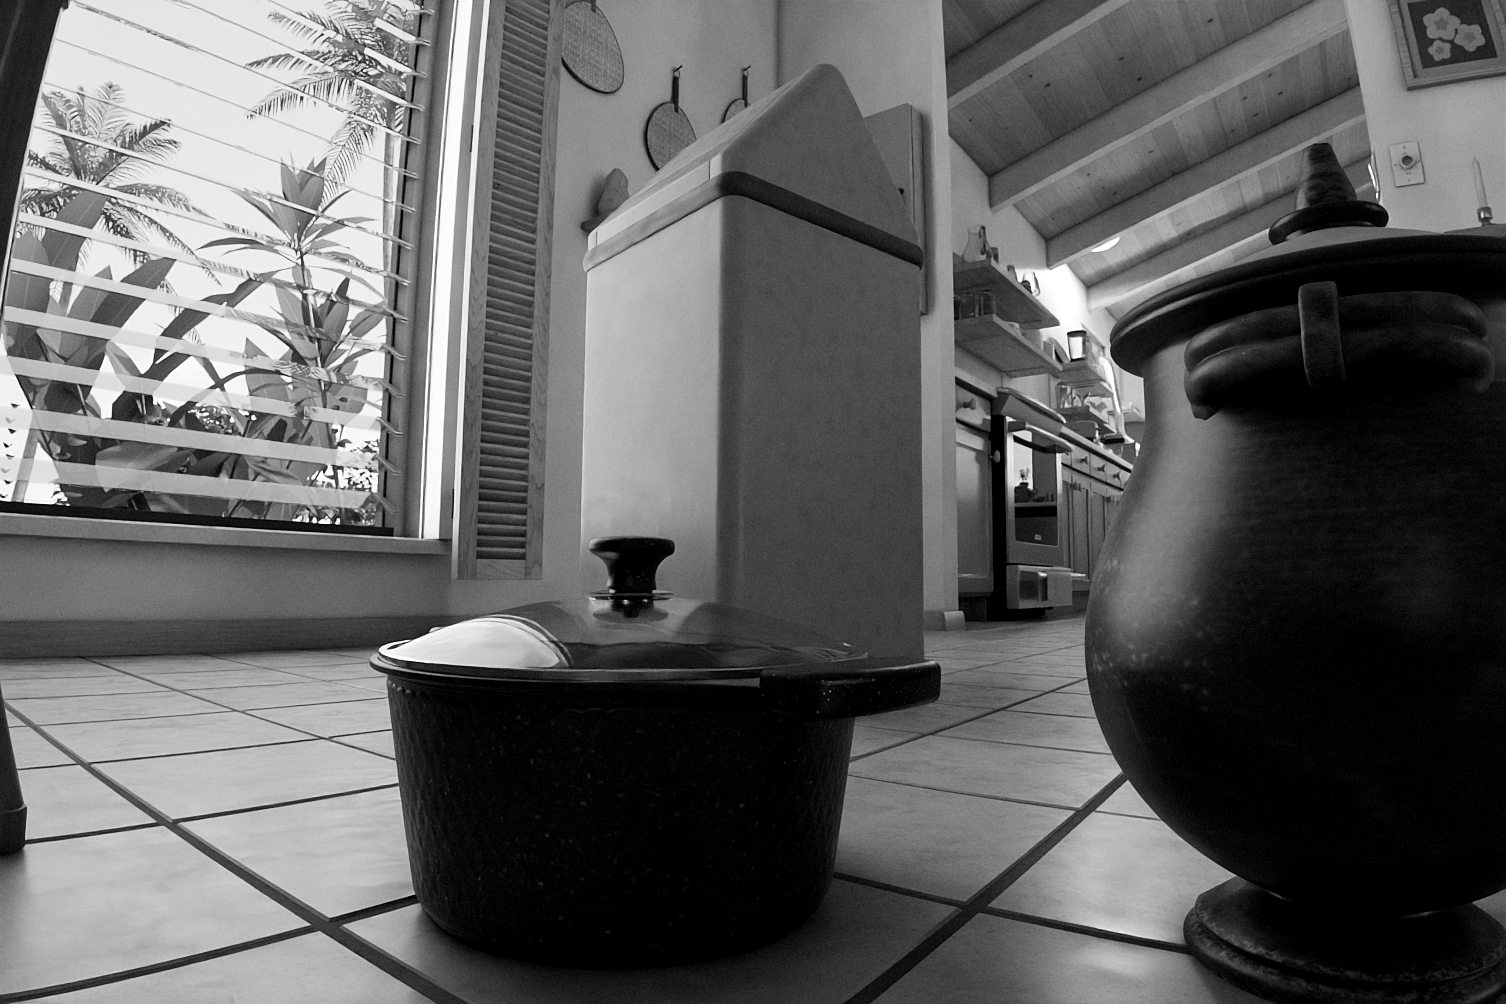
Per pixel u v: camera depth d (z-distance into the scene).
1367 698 0.224
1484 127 1.780
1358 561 0.232
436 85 2.003
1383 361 0.234
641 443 1.071
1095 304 7.114
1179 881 0.395
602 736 0.298
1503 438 0.228
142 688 0.991
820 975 0.306
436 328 1.911
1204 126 5.118
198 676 1.137
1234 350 0.263
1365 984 0.249
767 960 0.319
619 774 0.299
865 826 0.503
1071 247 6.083
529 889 0.304
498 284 1.919
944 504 2.641
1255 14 4.150
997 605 3.381
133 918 0.322
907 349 1.151
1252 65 4.297
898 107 2.705
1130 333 0.322
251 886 0.373
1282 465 0.259
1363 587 0.229
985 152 4.971
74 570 1.321
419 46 2.028
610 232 1.168
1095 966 0.306
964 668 1.443
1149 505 0.305
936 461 2.653
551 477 2.186
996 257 4.825
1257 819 0.254
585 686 0.290
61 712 0.786
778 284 0.997
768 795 0.320
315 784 0.572
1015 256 5.584
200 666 1.260
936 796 0.575
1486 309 0.238
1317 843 0.242
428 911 0.337
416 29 2.100
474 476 1.840
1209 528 0.272
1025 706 1.001
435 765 0.321
